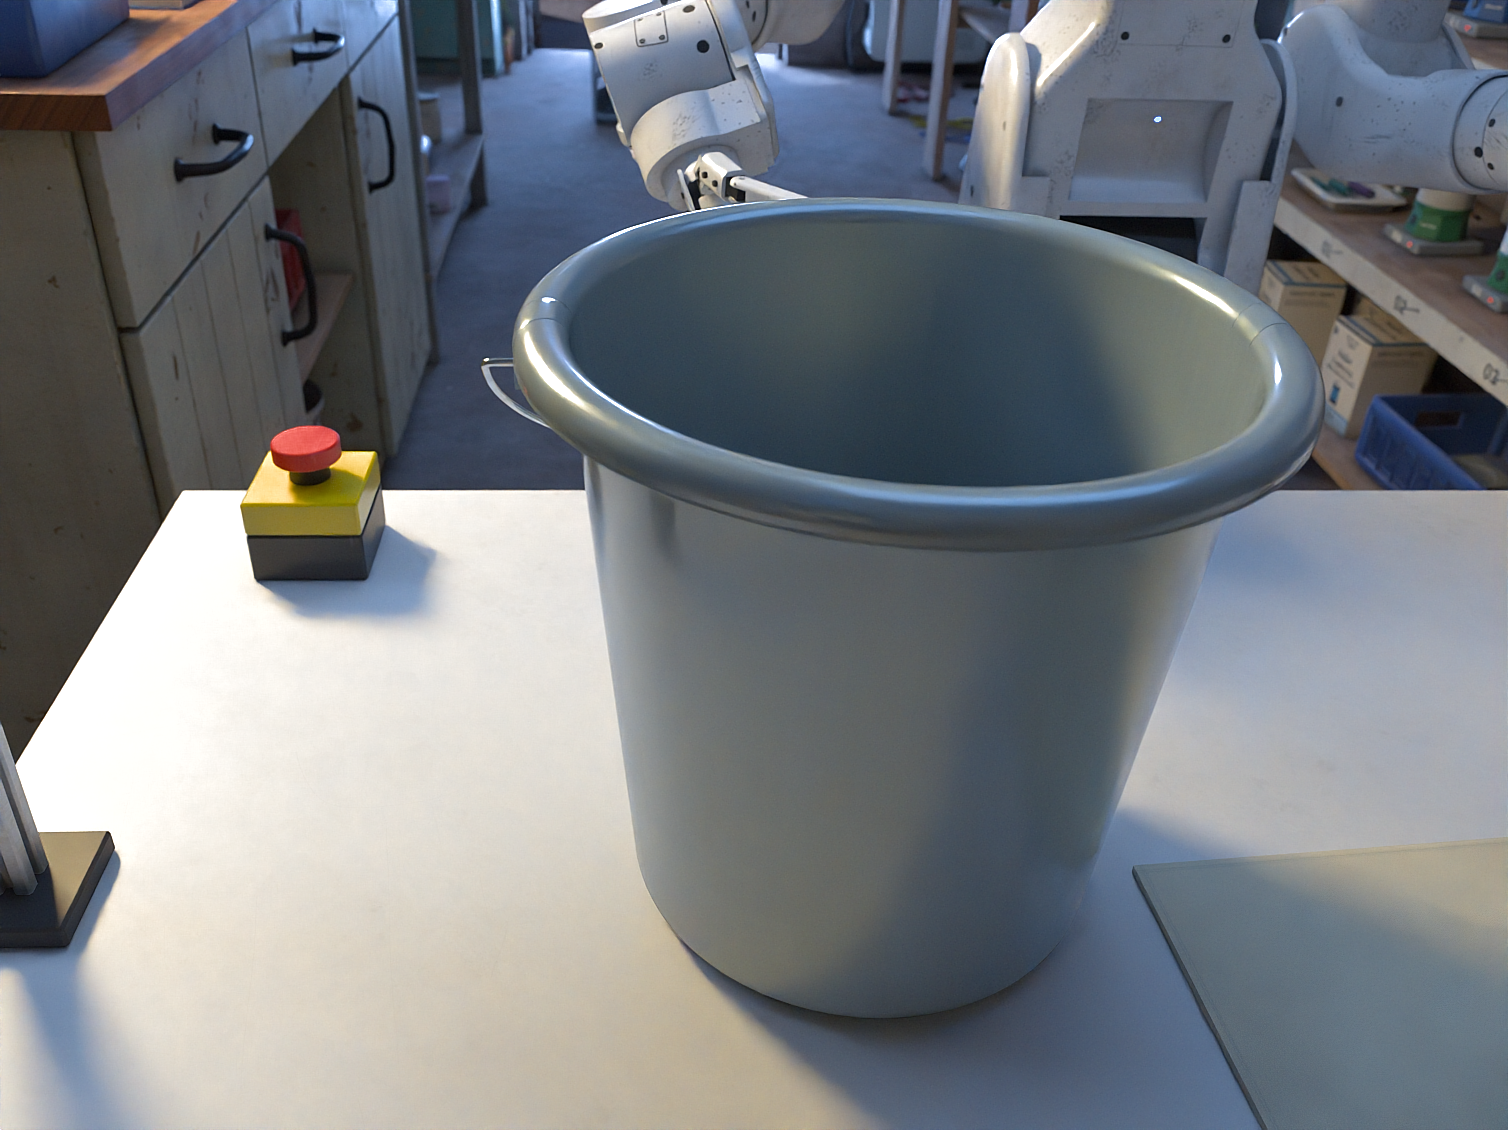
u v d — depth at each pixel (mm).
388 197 2220
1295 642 786
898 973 515
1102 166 1015
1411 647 786
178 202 1205
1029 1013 550
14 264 1057
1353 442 2410
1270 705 734
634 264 541
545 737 689
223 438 1330
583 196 3820
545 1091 511
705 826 501
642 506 433
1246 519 910
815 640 419
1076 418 593
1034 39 992
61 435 1138
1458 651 784
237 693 710
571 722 700
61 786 644
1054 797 474
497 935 576
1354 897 607
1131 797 666
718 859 506
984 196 1038
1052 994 559
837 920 498
